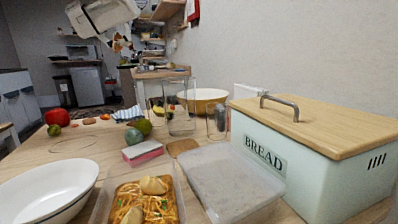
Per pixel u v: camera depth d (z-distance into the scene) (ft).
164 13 5.274
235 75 2.777
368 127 0.890
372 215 0.924
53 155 1.572
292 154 0.909
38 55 11.761
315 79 1.594
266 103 1.357
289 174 0.946
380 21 1.142
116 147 1.683
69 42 12.260
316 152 0.779
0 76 6.962
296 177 0.904
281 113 1.126
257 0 2.118
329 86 1.490
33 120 8.766
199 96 2.998
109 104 12.938
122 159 1.482
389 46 1.119
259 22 2.138
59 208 0.778
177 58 5.770
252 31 2.275
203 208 0.884
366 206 0.935
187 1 3.935
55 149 1.676
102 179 1.250
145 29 9.386
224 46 2.961
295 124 0.949
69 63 12.550
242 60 2.556
